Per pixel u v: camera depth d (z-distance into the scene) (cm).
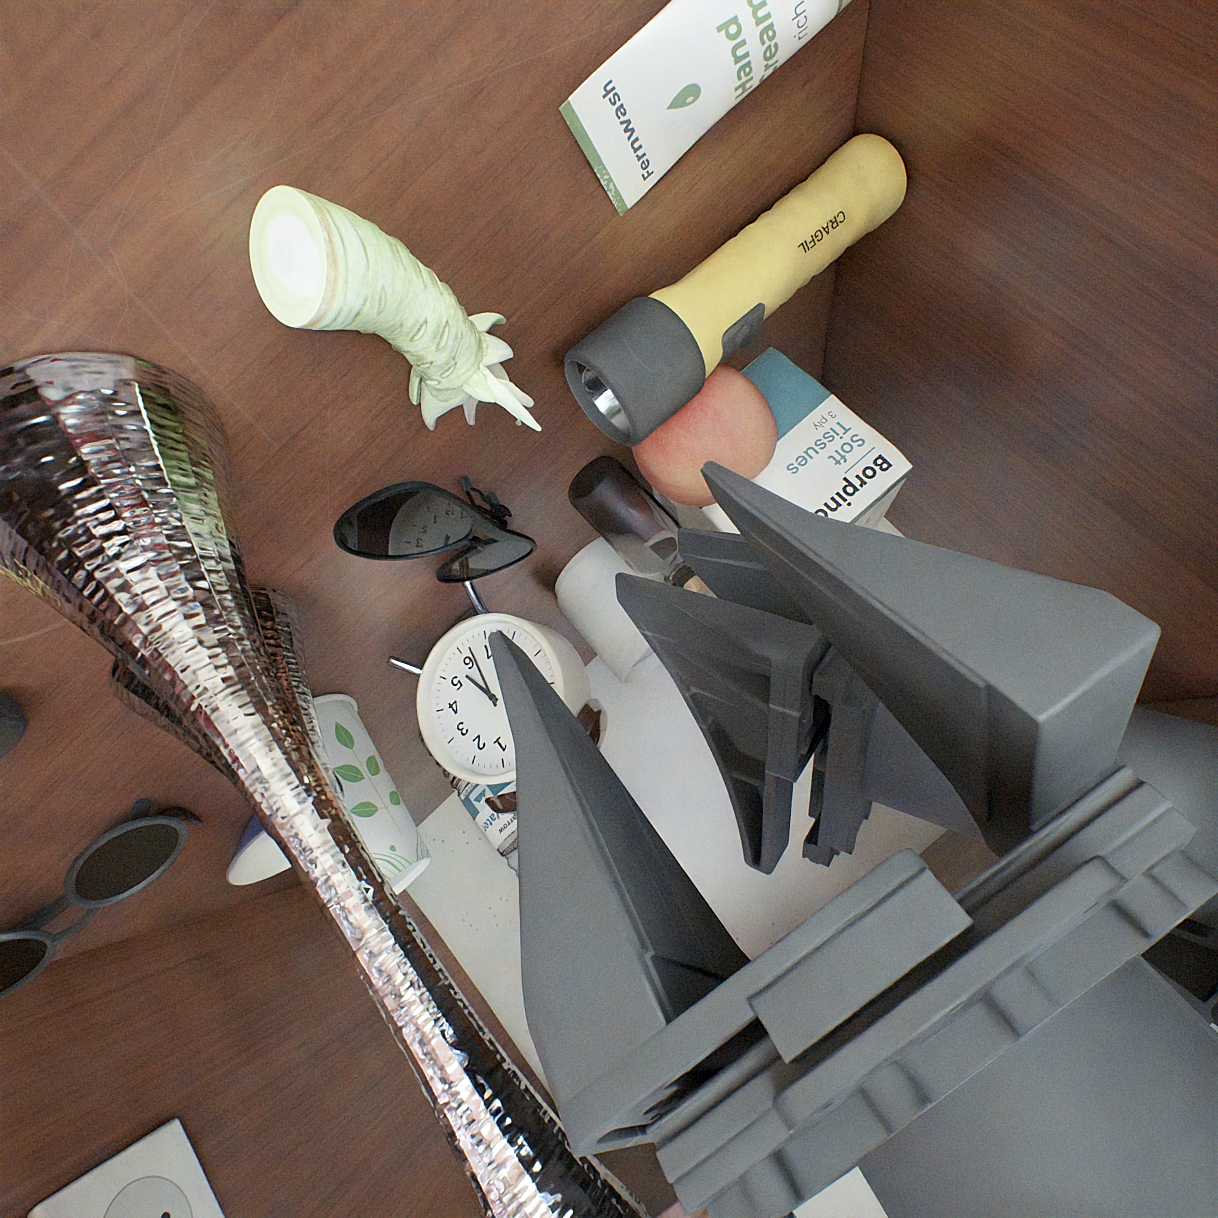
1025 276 32.4
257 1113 45.9
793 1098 8.1
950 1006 7.9
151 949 48.4
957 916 8.4
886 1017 8.1
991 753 11.6
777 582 28.5
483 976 75.1
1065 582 9.8
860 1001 8.4
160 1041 44.3
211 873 48.5
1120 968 9.9
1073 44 23.4
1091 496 40.6
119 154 15.5
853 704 21.0
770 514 12.7
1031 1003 8.3
